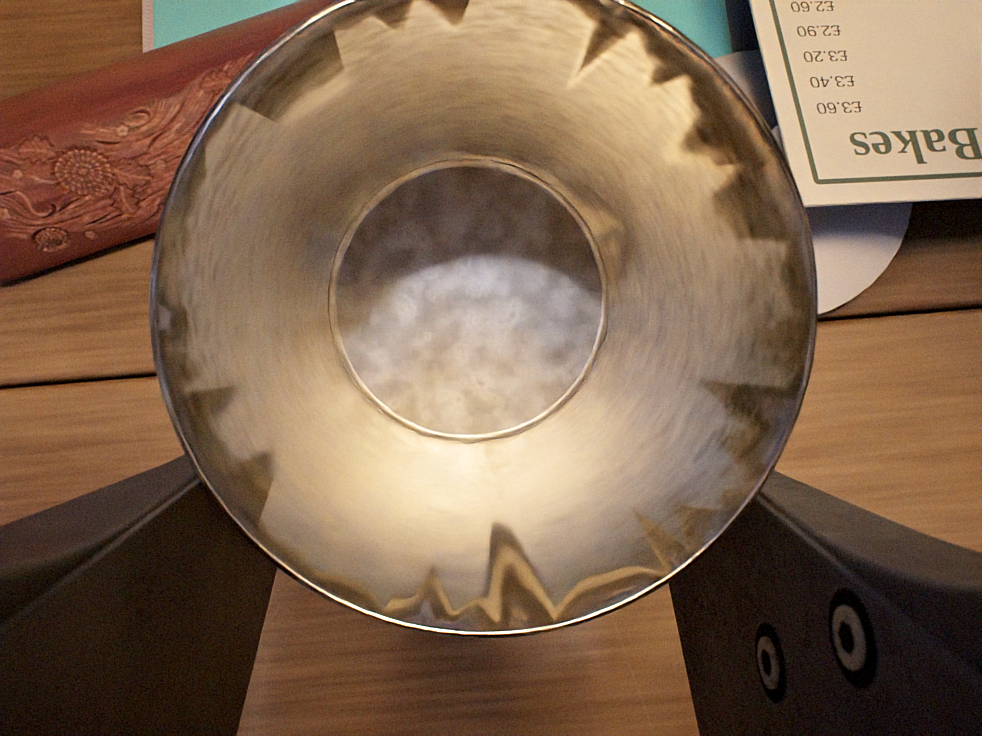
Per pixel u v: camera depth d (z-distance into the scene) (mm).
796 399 94
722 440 108
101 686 77
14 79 297
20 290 282
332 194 149
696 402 121
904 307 279
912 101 252
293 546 98
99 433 272
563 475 143
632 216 148
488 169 177
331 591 94
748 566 99
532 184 178
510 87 126
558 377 182
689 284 131
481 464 164
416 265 178
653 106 109
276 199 123
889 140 246
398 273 178
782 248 98
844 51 255
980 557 76
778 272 100
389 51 105
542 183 177
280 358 136
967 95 254
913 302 278
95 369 276
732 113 94
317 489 118
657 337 146
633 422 140
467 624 96
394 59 109
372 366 180
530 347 181
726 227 112
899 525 87
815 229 263
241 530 92
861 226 266
